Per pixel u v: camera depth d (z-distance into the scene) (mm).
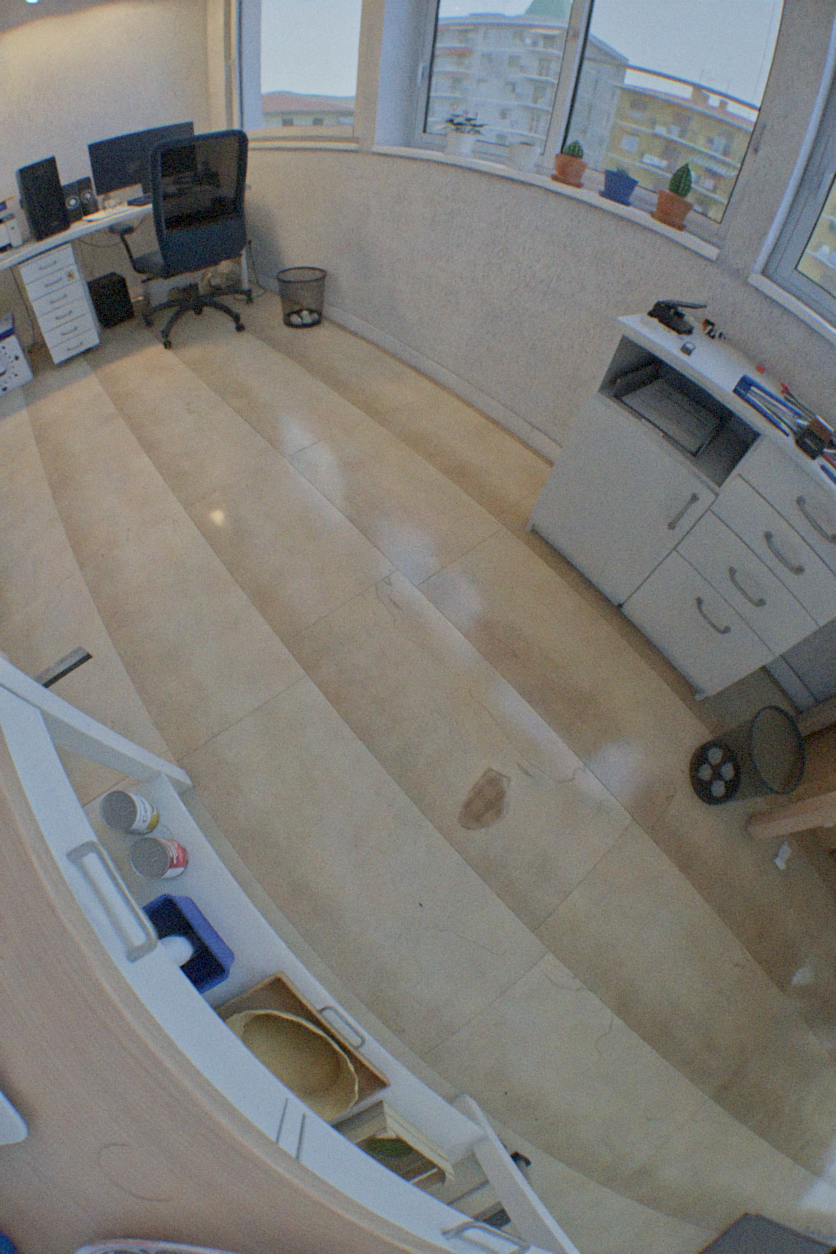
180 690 1103
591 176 907
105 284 1908
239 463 1524
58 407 1724
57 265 1458
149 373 1847
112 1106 135
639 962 777
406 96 1021
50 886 216
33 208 1196
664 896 865
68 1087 135
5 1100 104
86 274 2046
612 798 1007
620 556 1138
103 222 1430
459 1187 438
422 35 742
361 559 1336
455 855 938
